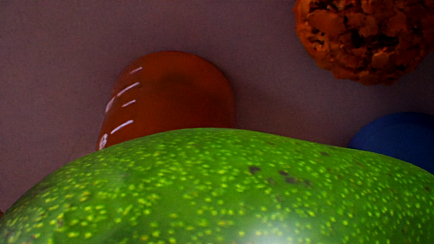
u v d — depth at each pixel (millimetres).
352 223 138
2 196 546
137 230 126
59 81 510
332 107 511
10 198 547
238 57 500
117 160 138
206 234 127
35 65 506
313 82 505
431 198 156
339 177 145
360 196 144
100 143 444
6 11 492
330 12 463
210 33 494
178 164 136
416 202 152
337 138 520
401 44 469
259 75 504
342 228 137
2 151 532
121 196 130
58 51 502
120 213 128
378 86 505
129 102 451
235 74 504
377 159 158
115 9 489
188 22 491
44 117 521
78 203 131
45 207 132
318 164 145
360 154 157
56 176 140
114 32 496
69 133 525
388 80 484
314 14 466
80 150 530
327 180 142
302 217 134
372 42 469
